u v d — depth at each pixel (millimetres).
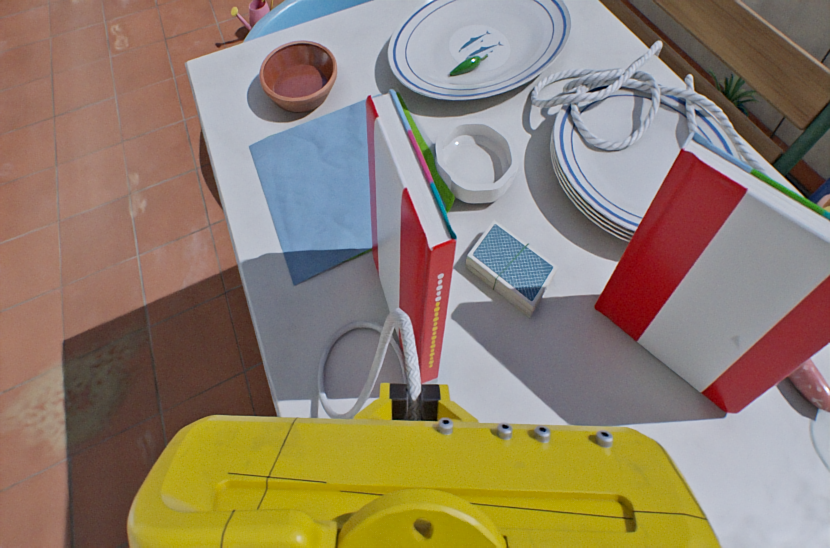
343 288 584
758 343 433
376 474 169
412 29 803
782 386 518
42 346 1394
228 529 133
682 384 520
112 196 1670
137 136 1814
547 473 170
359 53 808
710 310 451
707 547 141
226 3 2240
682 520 150
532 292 554
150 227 1602
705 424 499
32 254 1553
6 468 1228
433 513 135
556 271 592
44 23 2178
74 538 1147
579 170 627
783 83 692
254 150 698
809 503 461
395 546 138
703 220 412
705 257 428
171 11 2213
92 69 2013
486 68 776
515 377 526
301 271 594
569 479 167
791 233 367
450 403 228
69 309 1453
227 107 746
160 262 1533
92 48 2083
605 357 536
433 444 184
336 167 677
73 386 1332
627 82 694
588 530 150
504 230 598
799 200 374
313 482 166
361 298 577
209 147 707
